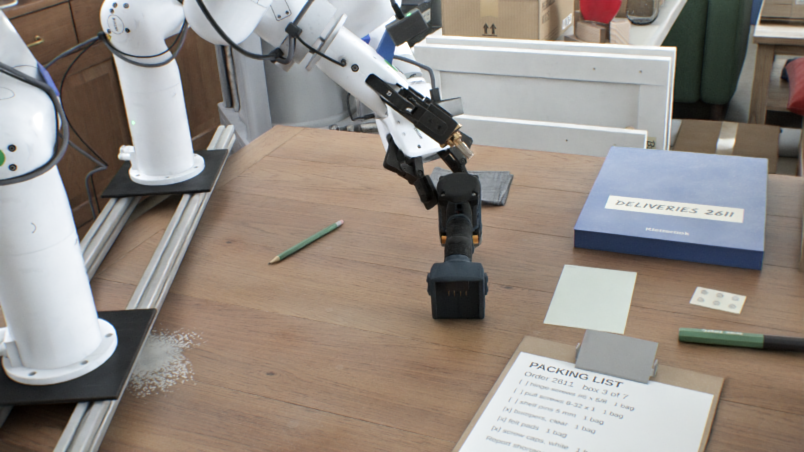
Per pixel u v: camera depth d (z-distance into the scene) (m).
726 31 3.412
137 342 1.034
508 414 0.928
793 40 3.330
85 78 2.907
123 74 1.397
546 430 0.902
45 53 2.732
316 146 1.676
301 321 1.122
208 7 0.854
